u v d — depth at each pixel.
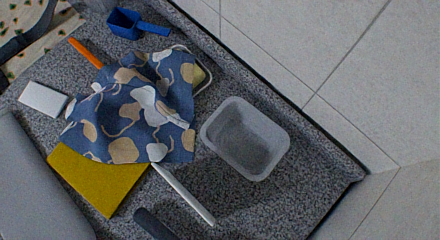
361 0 0.219
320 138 0.419
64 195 0.410
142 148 0.431
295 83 0.400
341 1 0.236
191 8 0.477
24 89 0.484
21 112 0.468
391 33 0.219
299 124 0.427
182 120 0.448
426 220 0.215
